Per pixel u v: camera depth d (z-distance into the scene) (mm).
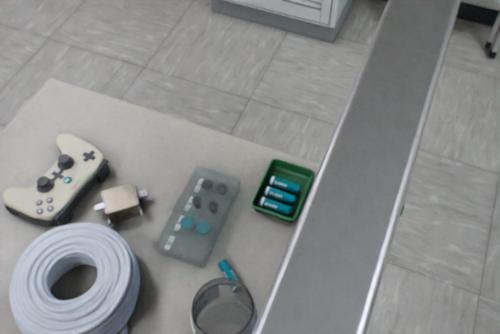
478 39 2127
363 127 313
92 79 2022
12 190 800
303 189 832
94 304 672
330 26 2038
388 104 323
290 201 805
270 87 1985
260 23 2194
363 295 252
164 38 2155
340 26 2171
